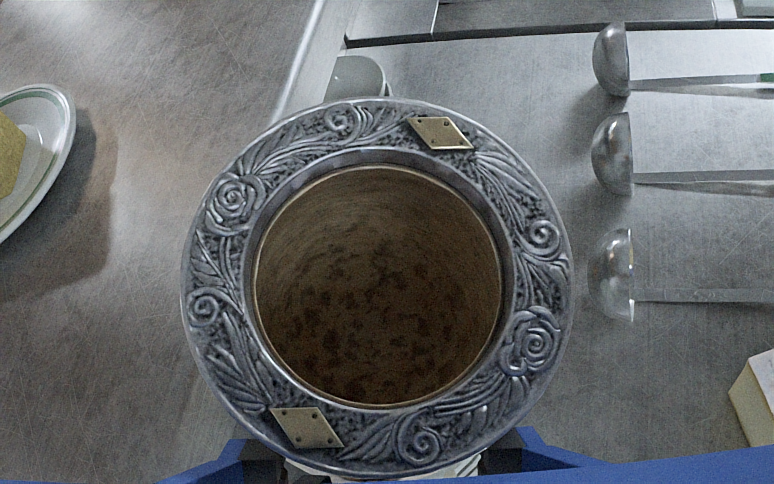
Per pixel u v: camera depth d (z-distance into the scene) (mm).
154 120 425
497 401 134
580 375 512
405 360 243
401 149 148
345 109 151
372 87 645
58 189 419
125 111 441
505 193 147
